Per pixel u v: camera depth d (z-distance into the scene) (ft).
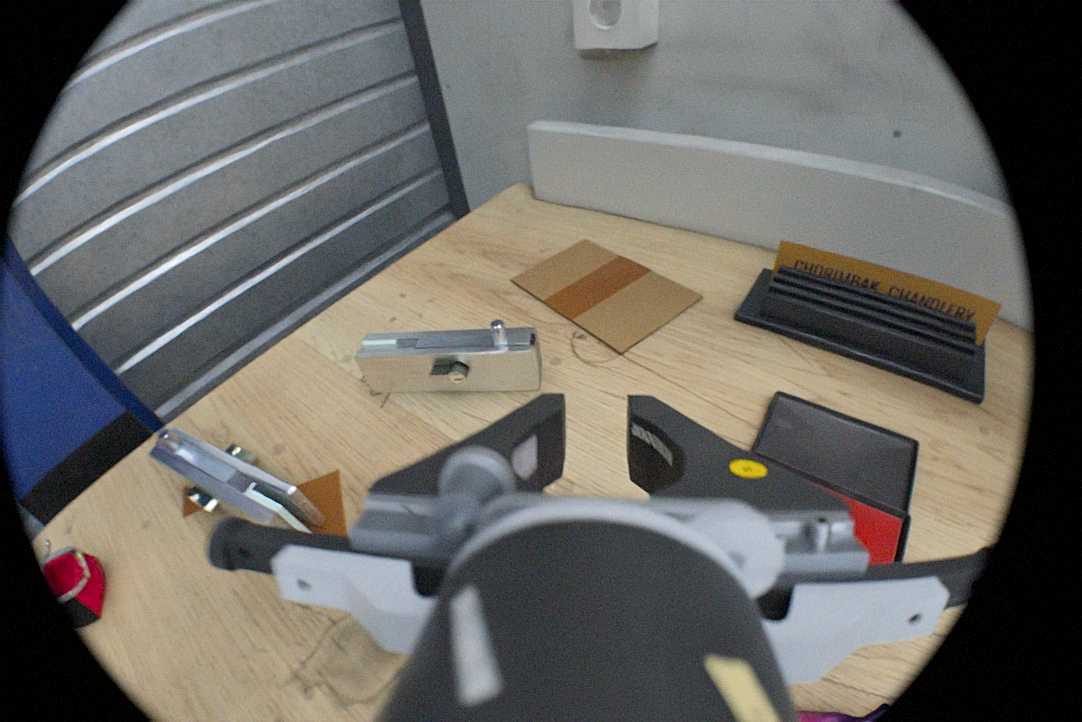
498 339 1.235
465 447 0.417
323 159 2.235
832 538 0.268
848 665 0.711
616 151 1.808
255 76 1.841
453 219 3.084
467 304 1.698
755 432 1.112
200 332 2.058
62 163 1.398
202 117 1.738
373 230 2.625
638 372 1.320
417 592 0.303
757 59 1.421
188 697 0.823
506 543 0.213
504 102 2.220
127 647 0.908
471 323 1.610
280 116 1.990
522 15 1.852
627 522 0.210
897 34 1.092
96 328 1.693
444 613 0.189
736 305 1.464
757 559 0.222
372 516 0.325
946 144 1.188
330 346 1.640
